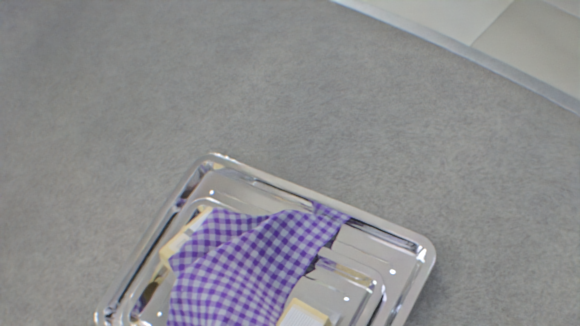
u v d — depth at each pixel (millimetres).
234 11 1010
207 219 737
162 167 877
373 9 976
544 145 843
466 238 793
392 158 849
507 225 796
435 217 808
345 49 943
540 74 898
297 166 856
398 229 779
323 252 773
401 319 732
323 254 772
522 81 890
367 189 832
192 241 712
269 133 884
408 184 831
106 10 1060
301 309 730
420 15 967
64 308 797
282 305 767
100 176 883
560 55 913
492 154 842
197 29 999
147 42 1000
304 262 778
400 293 768
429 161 843
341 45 948
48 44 1039
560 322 740
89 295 802
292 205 829
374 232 794
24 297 811
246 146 878
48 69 1007
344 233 807
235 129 893
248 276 749
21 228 861
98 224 847
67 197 874
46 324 790
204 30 996
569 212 798
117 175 880
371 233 797
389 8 979
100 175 884
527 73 900
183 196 836
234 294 706
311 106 899
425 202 818
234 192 846
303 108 898
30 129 946
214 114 909
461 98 885
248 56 956
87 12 1066
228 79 938
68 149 914
